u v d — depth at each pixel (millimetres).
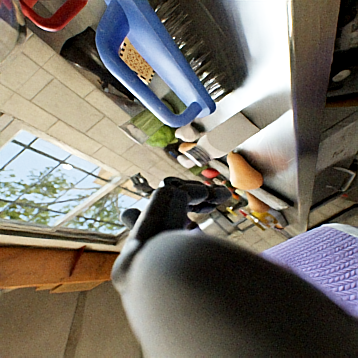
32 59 410
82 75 460
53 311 1003
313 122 126
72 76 460
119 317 1243
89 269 1030
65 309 1053
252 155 237
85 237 1093
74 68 442
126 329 1206
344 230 246
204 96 134
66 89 476
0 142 546
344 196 1076
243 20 83
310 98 106
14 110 468
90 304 1179
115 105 552
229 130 162
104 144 637
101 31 107
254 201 471
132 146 688
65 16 138
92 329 1063
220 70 128
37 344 848
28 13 132
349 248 217
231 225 981
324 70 94
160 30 102
